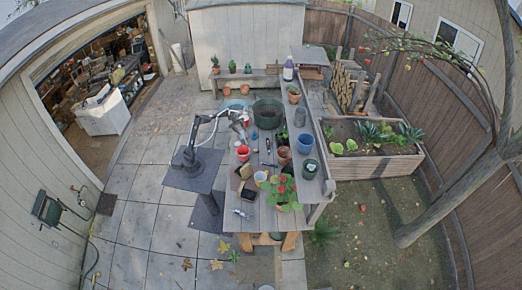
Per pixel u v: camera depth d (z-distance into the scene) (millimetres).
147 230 1932
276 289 1604
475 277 960
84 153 2682
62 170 1430
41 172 1068
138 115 3357
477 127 1345
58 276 924
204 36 2981
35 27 634
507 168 859
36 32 612
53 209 1071
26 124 827
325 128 2384
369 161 2163
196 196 2285
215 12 2661
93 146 2804
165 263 1702
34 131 961
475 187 858
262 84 3836
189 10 2566
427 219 1390
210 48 3175
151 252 1761
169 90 3921
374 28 3415
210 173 1469
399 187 2352
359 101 2982
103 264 1525
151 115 3342
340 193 2330
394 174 2444
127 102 3408
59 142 1377
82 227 1648
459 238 1462
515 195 691
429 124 2298
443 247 1659
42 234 910
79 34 1380
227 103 2453
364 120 2666
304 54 1856
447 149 1928
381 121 2600
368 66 4030
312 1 4127
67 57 1396
